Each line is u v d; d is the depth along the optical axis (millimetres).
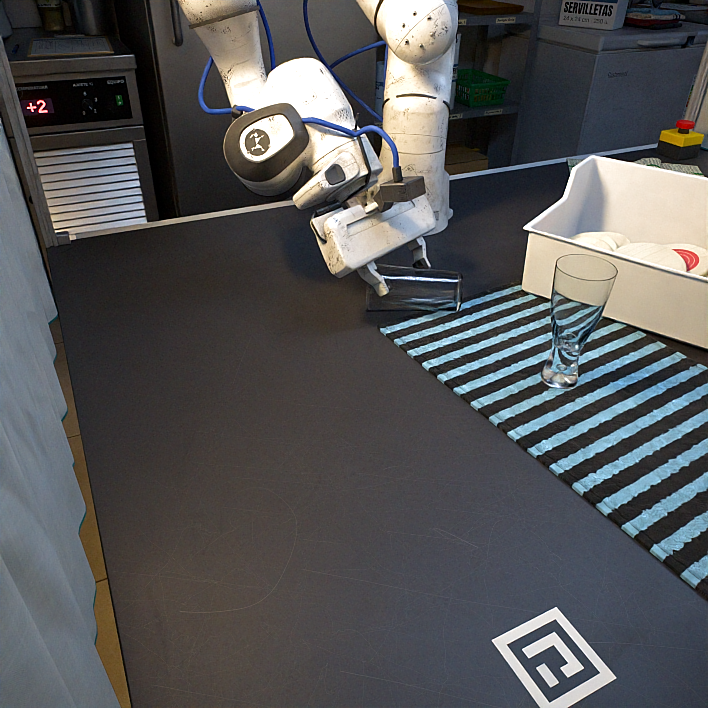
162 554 542
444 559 542
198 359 785
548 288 896
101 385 738
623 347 814
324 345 815
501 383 746
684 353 812
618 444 660
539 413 701
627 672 462
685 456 647
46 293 832
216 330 841
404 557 543
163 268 989
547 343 819
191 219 1161
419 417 698
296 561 538
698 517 580
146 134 2284
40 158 1870
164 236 1090
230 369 768
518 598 512
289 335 833
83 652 320
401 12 865
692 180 942
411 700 443
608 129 2686
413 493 605
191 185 1986
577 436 670
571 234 1053
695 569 532
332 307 896
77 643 311
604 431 677
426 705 440
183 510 583
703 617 500
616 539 563
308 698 443
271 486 609
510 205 1236
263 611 498
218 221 1148
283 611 499
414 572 531
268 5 1812
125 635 480
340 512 584
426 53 891
